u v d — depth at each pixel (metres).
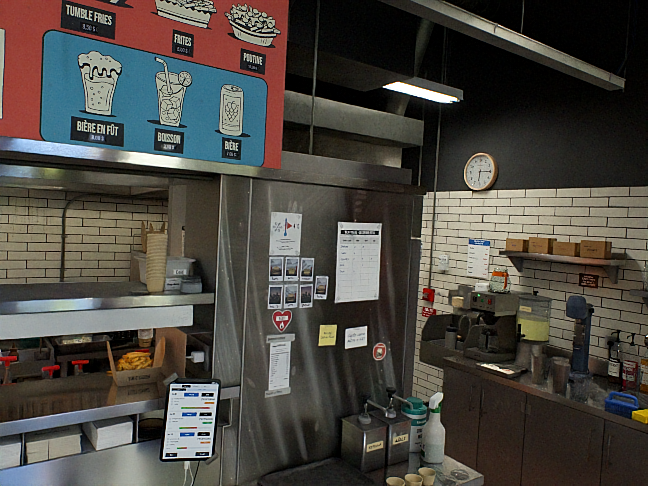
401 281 2.054
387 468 1.848
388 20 2.675
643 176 3.125
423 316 4.610
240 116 1.618
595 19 3.388
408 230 2.059
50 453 1.357
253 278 1.669
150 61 1.448
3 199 3.621
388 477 1.782
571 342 3.476
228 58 1.583
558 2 3.606
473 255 4.156
